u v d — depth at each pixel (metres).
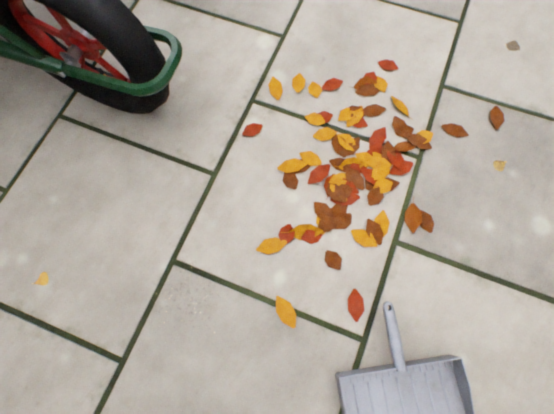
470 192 0.747
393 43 0.873
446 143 0.784
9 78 0.851
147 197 0.751
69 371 0.644
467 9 0.908
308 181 0.752
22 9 0.611
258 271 0.699
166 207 0.744
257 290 0.687
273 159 0.777
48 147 0.791
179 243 0.723
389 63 0.847
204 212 0.739
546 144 0.780
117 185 0.760
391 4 0.919
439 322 0.665
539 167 0.763
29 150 0.790
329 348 0.653
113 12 0.518
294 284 0.690
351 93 0.828
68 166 0.775
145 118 0.813
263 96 0.828
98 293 0.688
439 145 0.783
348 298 0.675
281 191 0.753
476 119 0.803
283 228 0.721
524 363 0.641
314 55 0.864
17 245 0.721
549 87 0.828
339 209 0.733
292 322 0.662
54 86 0.844
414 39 0.876
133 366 0.646
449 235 0.717
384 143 0.789
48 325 0.674
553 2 0.906
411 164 0.764
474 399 0.623
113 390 0.634
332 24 0.894
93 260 0.709
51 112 0.821
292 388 0.632
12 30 0.629
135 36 0.552
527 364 0.640
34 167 0.776
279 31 0.890
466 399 0.602
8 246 0.720
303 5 0.915
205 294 0.686
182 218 0.736
